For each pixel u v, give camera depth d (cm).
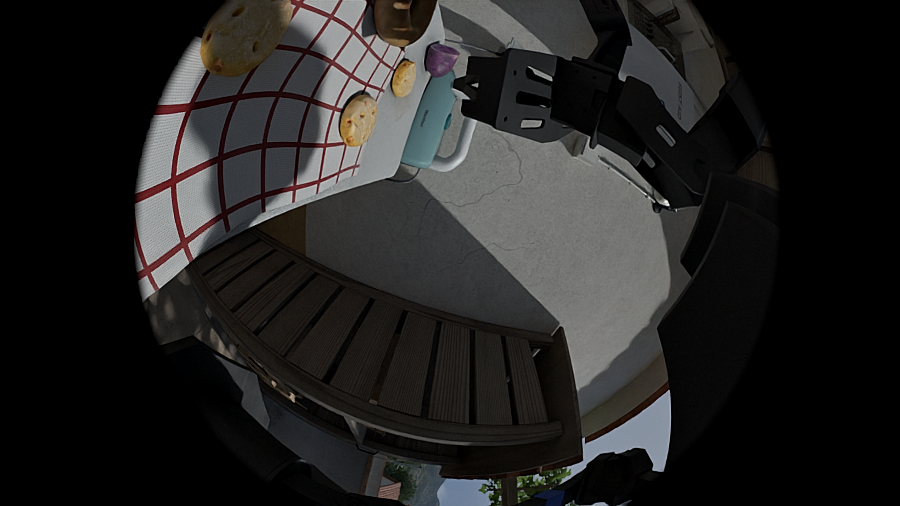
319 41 7.6
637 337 81.4
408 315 64.3
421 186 58.2
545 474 53.0
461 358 54.0
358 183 25.5
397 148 35.4
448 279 68.0
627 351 86.0
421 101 38.7
